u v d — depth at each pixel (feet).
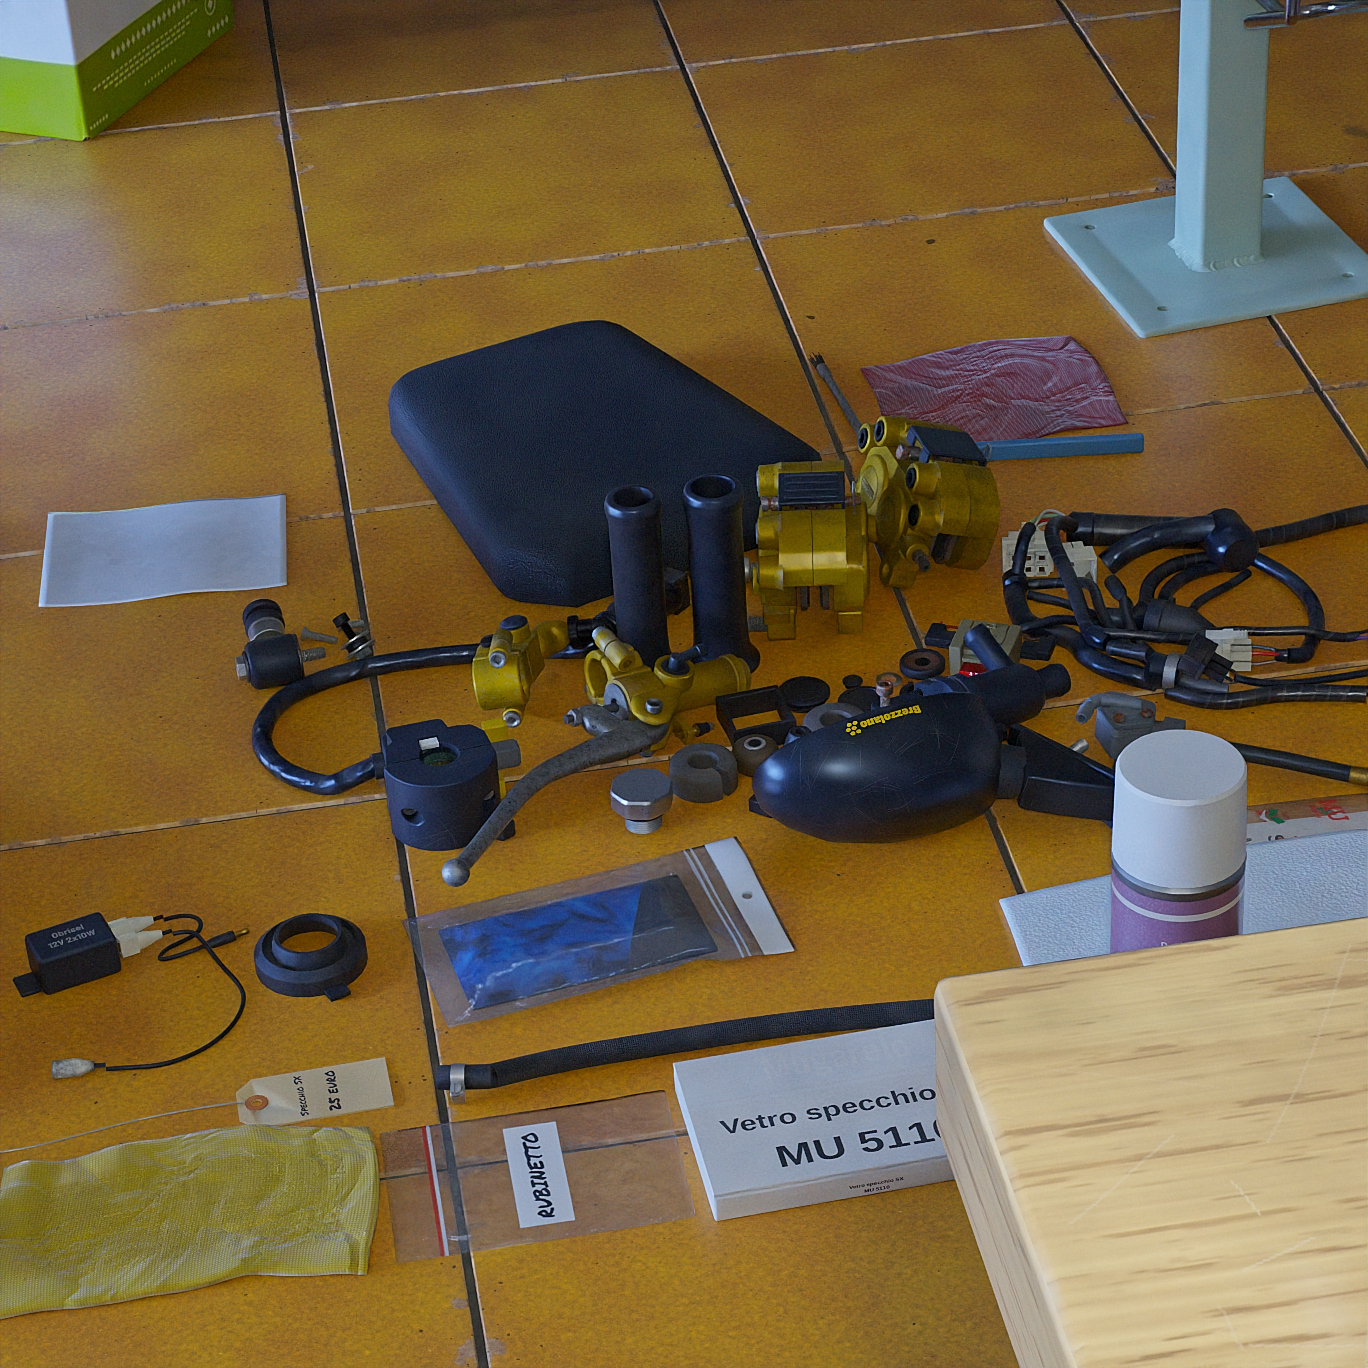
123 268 8.704
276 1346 5.465
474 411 7.644
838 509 6.976
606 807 6.641
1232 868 5.506
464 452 7.502
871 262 8.507
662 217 8.781
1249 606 7.112
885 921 6.296
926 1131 5.720
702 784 6.605
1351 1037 1.366
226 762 6.839
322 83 9.604
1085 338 8.119
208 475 7.801
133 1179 5.789
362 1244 5.615
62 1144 5.901
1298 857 6.338
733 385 8.020
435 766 6.520
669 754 6.780
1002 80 9.373
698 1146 5.722
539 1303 5.514
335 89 9.565
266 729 6.861
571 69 9.592
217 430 7.974
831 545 6.917
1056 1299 1.255
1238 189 8.251
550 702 6.955
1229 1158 1.311
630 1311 5.488
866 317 8.267
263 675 6.994
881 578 7.233
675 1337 5.434
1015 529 7.416
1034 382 7.948
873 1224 5.626
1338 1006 1.383
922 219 8.712
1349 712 6.773
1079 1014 1.387
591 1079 5.969
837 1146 5.701
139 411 8.071
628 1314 5.483
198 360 8.268
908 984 6.140
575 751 6.617
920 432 7.224
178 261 8.720
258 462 7.838
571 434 7.532
